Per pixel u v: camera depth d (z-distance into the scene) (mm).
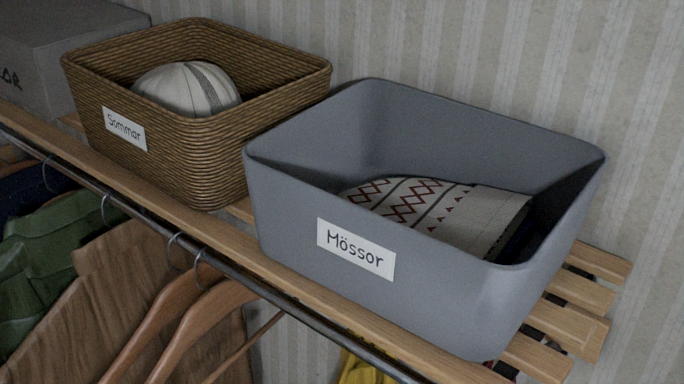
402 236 552
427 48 792
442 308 568
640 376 797
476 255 624
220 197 768
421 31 787
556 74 701
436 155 806
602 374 833
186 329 841
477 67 759
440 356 595
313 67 863
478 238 651
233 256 720
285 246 673
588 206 675
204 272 913
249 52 937
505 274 507
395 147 840
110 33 996
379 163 866
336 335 706
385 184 779
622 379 817
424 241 538
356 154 848
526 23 698
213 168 735
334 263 634
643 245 721
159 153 763
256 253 716
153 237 1016
